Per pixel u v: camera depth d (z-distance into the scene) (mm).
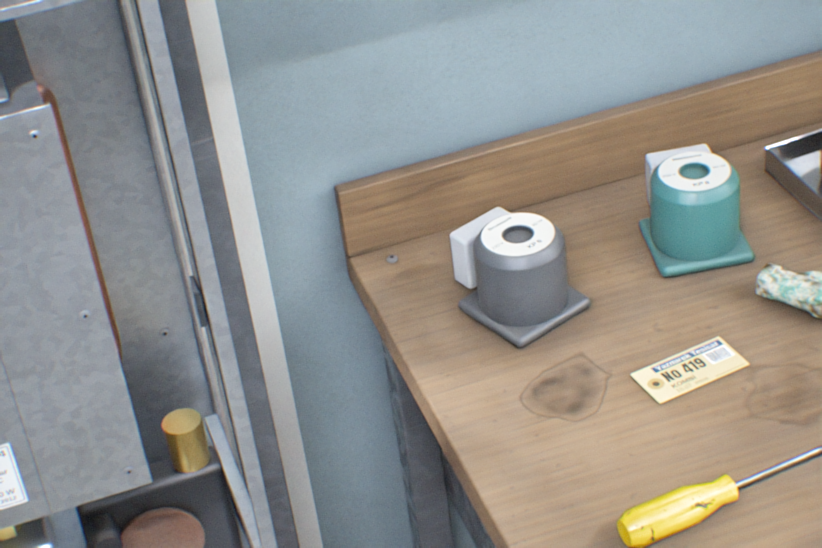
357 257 1775
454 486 1894
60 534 1620
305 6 1626
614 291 1684
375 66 1686
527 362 1612
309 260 1785
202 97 1431
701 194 1649
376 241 1775
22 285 1199
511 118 1772
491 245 1615
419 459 1900
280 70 1654
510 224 1639
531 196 1808
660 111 1804
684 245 1681
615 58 1774
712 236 1673
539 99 1770
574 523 1439
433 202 1772
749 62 1833
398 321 1682
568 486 1474
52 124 1140
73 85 1377
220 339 1216
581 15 1732
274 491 1690
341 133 1715
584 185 1824
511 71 1741
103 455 1302
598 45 1758
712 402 1540
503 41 1718
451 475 1893
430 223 1785
